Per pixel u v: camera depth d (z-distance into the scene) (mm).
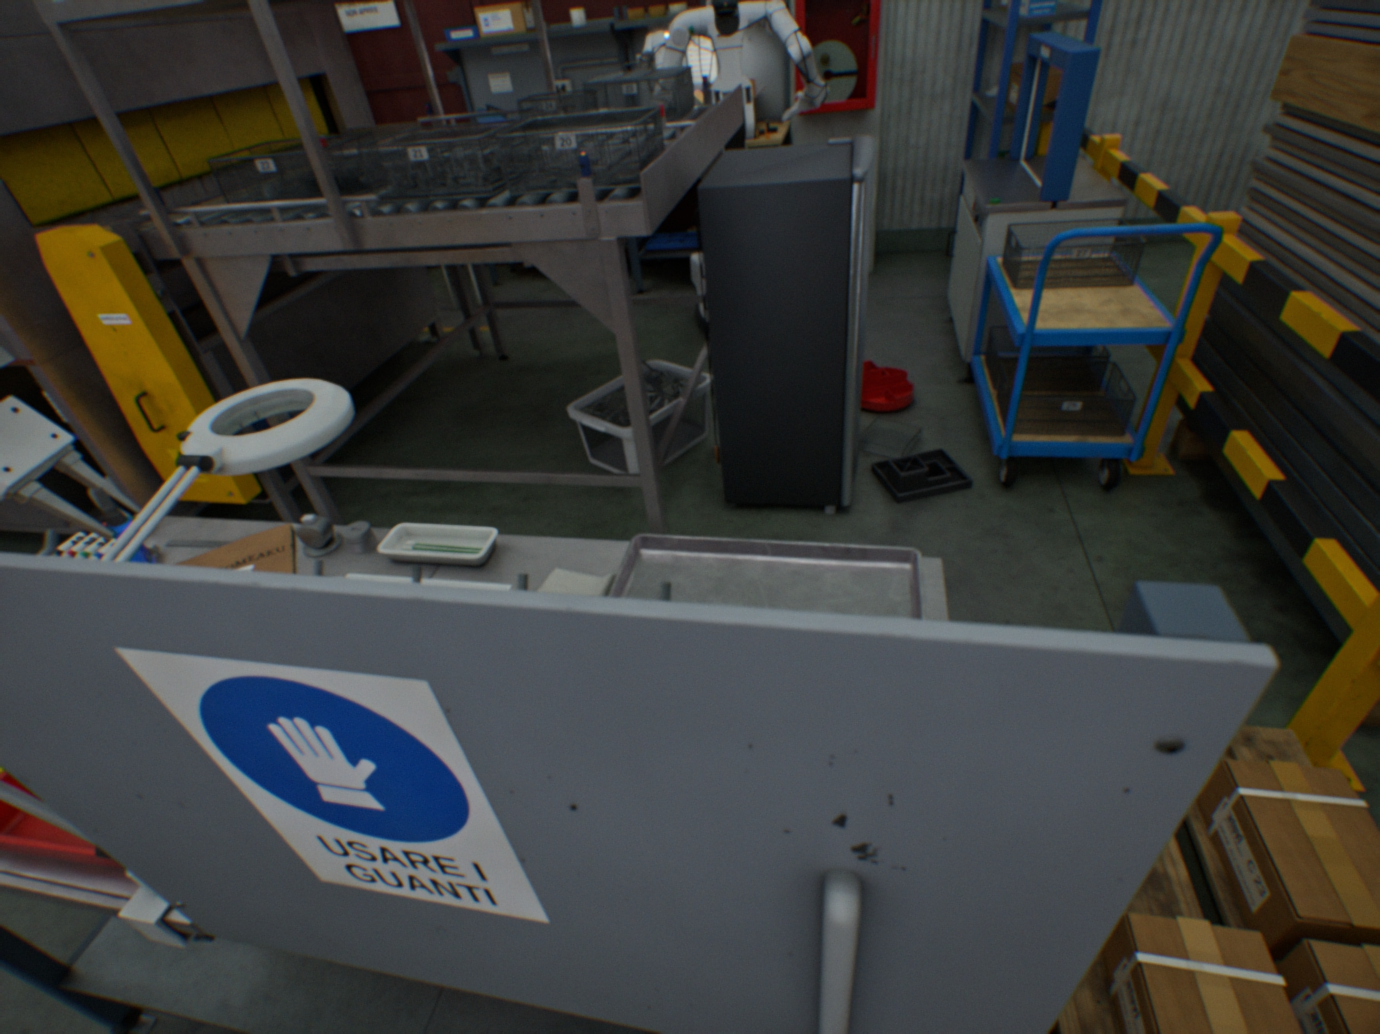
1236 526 2307
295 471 2599
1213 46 3836
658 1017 604
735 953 483
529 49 4494
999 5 3914
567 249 1875
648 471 2261
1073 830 316
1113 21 3861
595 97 2764
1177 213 2353
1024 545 2339
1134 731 269
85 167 2367
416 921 578
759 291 2109
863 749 311
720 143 2612
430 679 348
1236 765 1342
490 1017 1188
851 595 1005
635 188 1920
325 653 353
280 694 388
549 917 512
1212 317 2447
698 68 4368
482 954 596
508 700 345
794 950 460
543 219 1821
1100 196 2707
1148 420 2292
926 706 285
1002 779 304
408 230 1917
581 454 3110
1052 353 2994
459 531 1193
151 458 2496
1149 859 318
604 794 383
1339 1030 1024
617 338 1990
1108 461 2472
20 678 445
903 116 4331
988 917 381
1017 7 3119
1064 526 2395
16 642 415
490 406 3586
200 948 1329
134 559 817
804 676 289
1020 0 3102
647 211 1755
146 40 2481
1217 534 2286
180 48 2605
